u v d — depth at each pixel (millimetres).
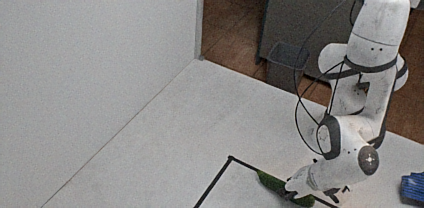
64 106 1186
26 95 1041
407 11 947
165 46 1571
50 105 1133
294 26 2692
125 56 1361
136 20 1338
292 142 1517
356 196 1363
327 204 1335
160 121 1556
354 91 1347
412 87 2945
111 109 1408
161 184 1355
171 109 1604
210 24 3378
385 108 1094
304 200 1284
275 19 2734
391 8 934
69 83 1167
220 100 1656
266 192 1355
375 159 1033
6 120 1014
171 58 1651
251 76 2934
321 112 1639
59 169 1279
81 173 1368
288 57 2773
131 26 1326
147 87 1569
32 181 1188
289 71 2579
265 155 1466
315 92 2850
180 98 1651
